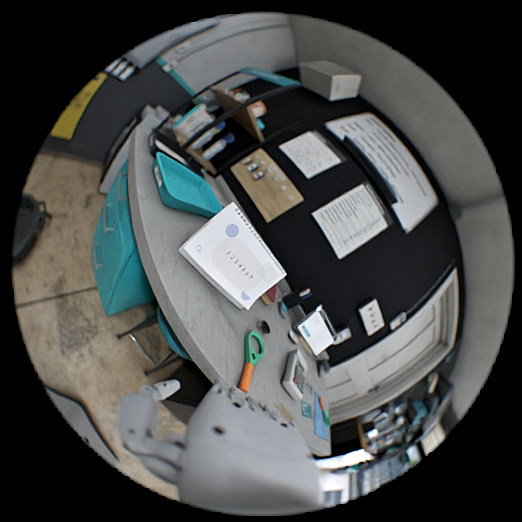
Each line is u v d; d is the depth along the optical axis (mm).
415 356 671
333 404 900
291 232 747
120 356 429
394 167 523
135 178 188
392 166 527
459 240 376
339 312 718
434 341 584
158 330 793
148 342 667
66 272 268
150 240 186
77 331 237
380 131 492
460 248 377
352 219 655
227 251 263
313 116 617
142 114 415
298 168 694
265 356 299
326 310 735
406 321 589
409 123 290
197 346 172
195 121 494
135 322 657
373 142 534
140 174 203
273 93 353
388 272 627
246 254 278
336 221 678
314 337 593
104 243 352
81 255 407
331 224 686
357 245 661
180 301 190
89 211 499
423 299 551
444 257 466
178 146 402
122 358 434
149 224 195
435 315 600
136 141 201
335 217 677
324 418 291
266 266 301
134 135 202
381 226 612
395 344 749
